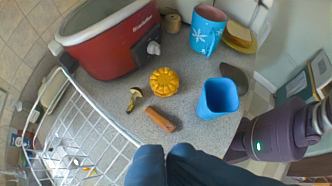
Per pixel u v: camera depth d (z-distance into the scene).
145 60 0.294
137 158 0.068
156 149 0.073
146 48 0.269
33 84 0.275
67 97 0.318
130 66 0.280
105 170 0.227
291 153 0.181
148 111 0.264
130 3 0.177
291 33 0.482
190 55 0.341
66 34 0.163
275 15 0.517
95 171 0.223
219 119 0.259
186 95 0.292
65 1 0.244
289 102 0.270
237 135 0.719
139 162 0.057
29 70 0.246
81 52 0.186
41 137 0.262
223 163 0.053
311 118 0.133
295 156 0.166
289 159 0.189
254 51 0.315
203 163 0.056
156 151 0.071
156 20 0.261
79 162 0.234
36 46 0.238
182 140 0.249
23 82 0.233
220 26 0.242
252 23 0.372
